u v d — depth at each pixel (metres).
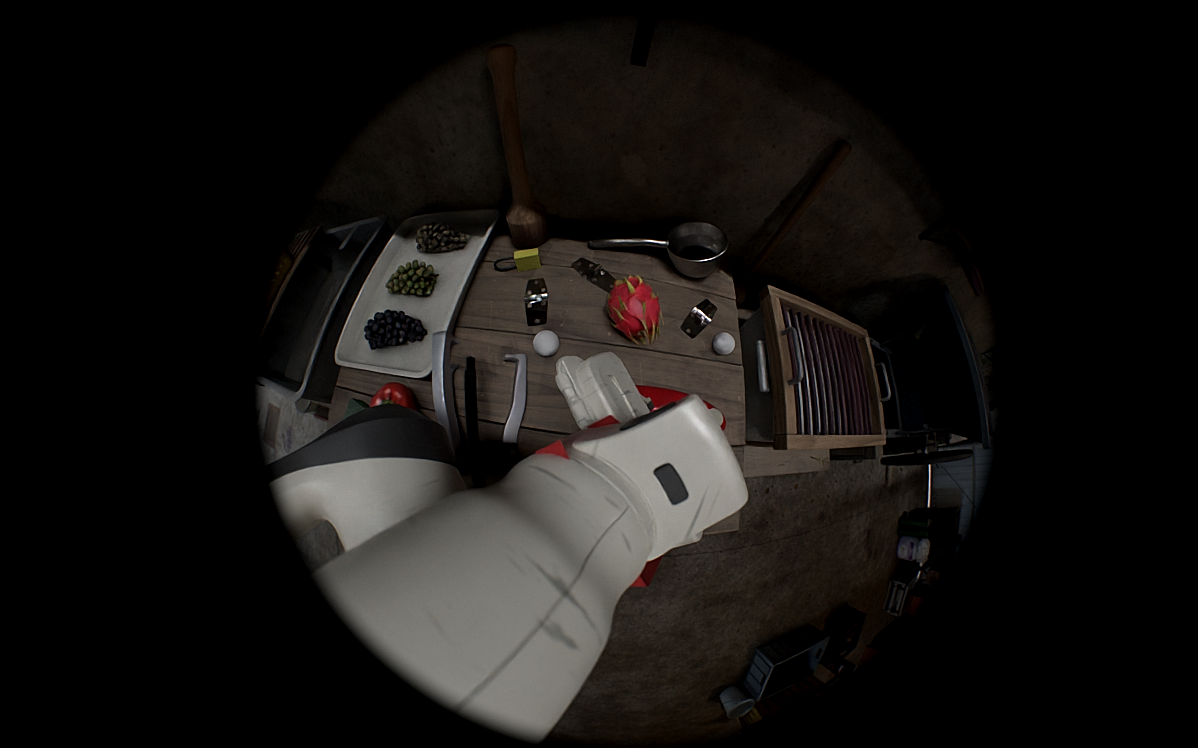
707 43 0.115
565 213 0.466
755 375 0.520
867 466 1.390
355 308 0.289
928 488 1.560
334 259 0.384
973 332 0.406
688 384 0.405
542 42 0.116
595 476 0.093
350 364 0.261
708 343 0.435
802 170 0.276
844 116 0.145
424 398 0.317
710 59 0.139
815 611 0.980
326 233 0.285
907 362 0.510
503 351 0.364
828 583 1.059
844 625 0.793
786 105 0.174
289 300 0.280
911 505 1.413
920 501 1.466
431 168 0.288
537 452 0.108
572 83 0.189
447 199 0.379
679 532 0.099
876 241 0.346
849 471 1.338
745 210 0.406
